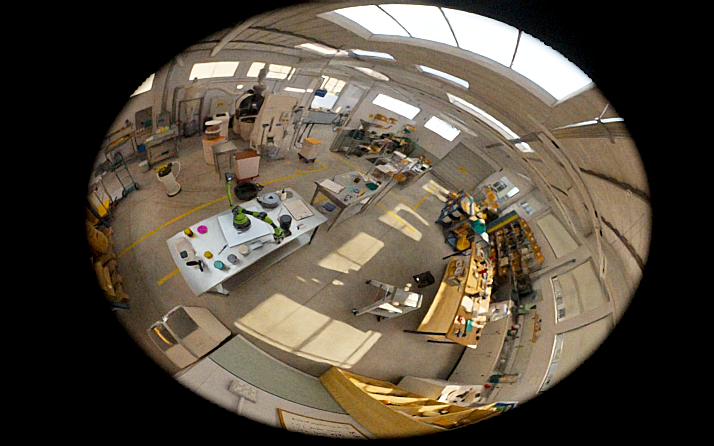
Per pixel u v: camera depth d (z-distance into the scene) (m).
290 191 1.680
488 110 1.766
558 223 2.772
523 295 2.242
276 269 1.781
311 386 0.508
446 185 7.625
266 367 0.535
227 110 2.622
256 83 2.430
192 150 2.065
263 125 2.278
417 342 1.700
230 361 0.313
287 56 1.804
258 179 2.615
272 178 2.803
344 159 4.613
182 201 1.485
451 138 6.384
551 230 2.940
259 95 2.249
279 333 1.177
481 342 1.596
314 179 3.344
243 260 1.005
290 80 3.179
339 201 1.967
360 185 2.378
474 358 1.261
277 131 2.849
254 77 2.095
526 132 1.594
